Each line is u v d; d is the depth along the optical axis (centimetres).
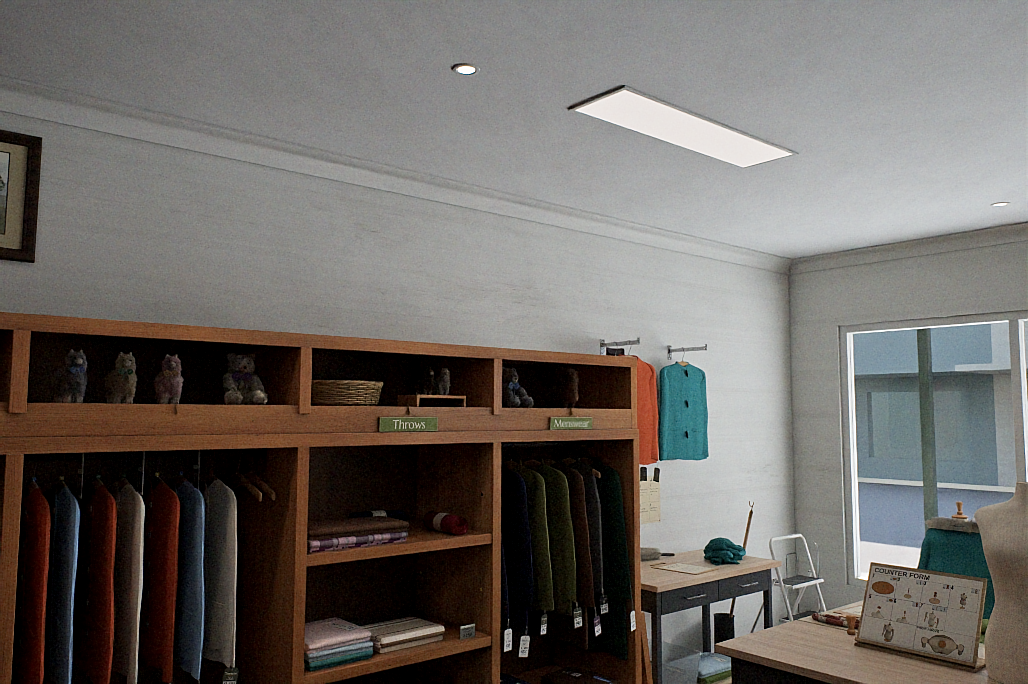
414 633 321.4
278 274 374.1
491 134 359.7
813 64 286.8
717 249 589.8
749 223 524.7
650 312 542.4
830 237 565.1
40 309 310.9
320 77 299.4
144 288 335.8
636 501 400.1
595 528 395.2
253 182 369.3
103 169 328.6
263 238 370.6
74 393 252.4
